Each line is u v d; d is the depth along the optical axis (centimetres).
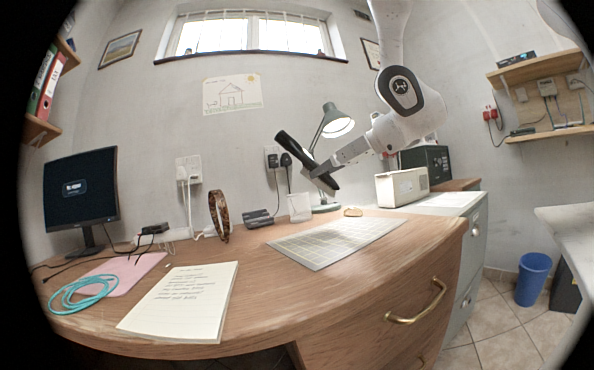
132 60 47.5
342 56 107.8
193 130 67.8
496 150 78.0
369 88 111.4
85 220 27.2
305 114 91.2
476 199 51.8
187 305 15.6
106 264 22.5
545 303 28.9
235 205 75.7
